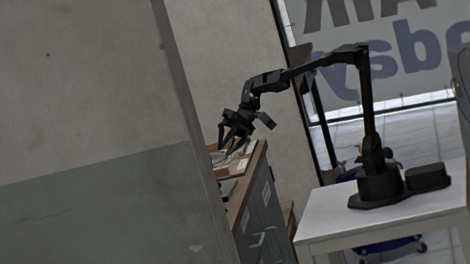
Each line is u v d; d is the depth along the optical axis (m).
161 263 3.013
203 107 5.117
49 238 3.031
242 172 4.135
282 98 5.069
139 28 2.880
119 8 2.874
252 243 3.930
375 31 8.276
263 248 4.091
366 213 3.580
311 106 9.322
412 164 7.095
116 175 2.972
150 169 2.959
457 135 7.425
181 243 2.994
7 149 2.989
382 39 8.275
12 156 2.991
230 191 3.946
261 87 3.721
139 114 2.930
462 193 3.515
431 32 8.141
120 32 2.888
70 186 2.993
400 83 8.320
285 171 5.142
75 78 2.927
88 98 2.935
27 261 3.052
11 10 2.905
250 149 4.412
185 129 2.925
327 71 8.482
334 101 8.528
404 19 8.181
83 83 2.927
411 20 8.166
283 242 4.497
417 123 7.962
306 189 5.149
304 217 3.707
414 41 8.200
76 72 2.923
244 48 5.038
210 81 5.088
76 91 2.934
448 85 8.205
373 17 8.253
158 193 2.971
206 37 5.046
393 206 3.574
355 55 3.556
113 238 3.012
